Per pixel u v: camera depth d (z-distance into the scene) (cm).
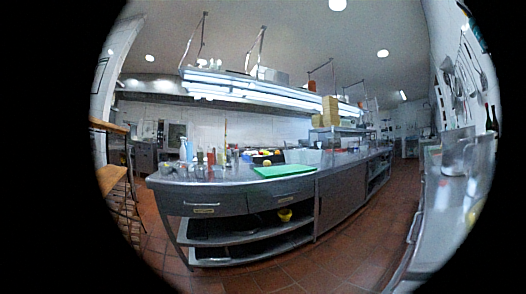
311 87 178.0
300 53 196.0
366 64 213.9
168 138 207.8
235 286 27.4
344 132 188.7
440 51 74.2
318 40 163.7
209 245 43.6
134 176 112.0
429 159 58.2
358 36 145.4
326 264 58.9
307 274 49.3
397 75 242.3
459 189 11.7
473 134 14.3
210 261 39.7
